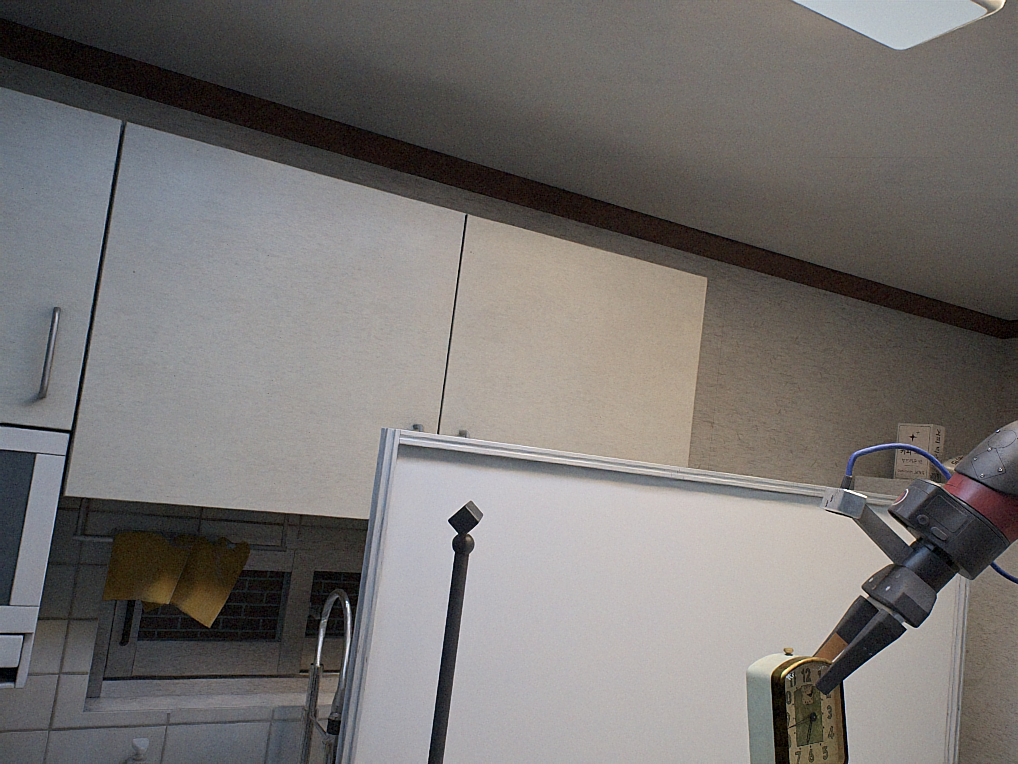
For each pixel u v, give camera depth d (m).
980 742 2.071
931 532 0.888
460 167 1.942
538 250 1.710
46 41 1.562
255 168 1.455
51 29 1.542
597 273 1.775
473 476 1.302
